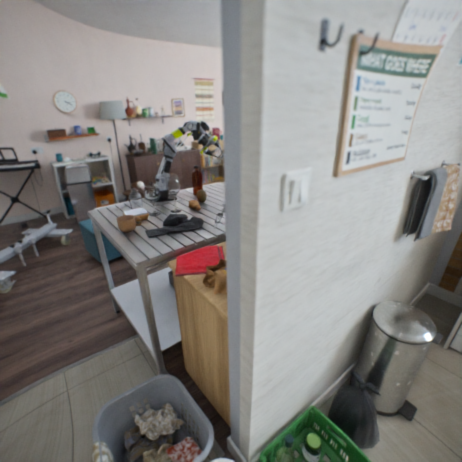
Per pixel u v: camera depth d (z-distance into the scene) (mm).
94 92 3719
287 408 1082
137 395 1174
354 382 1380
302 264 743
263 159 516
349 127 637
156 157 4237
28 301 2113
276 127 509
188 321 1167
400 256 1319
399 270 1399
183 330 1259
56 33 3325
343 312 1074
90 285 2326
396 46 644
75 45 3432
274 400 962
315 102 551
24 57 3237
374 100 668
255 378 806
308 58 497
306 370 1049
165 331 1541
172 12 2886
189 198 1877
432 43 757
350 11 523
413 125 900
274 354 827
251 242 610
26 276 2441
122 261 2692
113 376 1516
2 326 1874
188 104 4670
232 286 736
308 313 874
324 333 1025
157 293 1858
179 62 4305
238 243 653
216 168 5478
